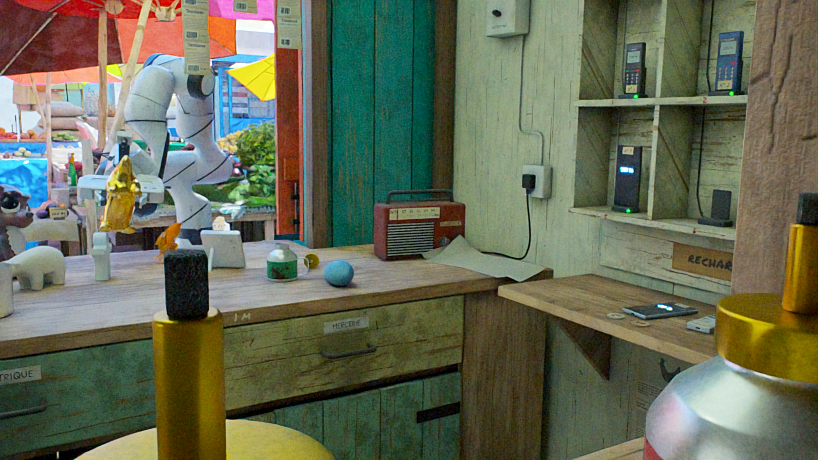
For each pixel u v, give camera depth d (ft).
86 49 18.833
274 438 0.344
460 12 7.129
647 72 5.126
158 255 5.964
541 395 6.159
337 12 6.680
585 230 5.821
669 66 4.607
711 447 0.559
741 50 4.292
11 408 3.918
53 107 35.113
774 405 0.554
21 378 3.921
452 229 6.402
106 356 4.141
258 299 4.789
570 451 6.160
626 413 5.572
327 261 6.124
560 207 6.060
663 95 4.616
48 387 4.001
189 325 0.279
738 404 0.568
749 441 0.542
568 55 5.857
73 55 18.802
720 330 0.609
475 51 6.956
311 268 5.802
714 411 0.575
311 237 6.721
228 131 48.316
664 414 0.621
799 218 0.587
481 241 7.080
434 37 7.278
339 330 4.933
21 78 33.341
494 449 5.955
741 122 4.518
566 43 5.868
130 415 4.262
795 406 0.548
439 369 5.529
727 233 4.228
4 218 5.151
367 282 5.339
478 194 7.070
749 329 0.569
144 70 6.389
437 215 6.318
